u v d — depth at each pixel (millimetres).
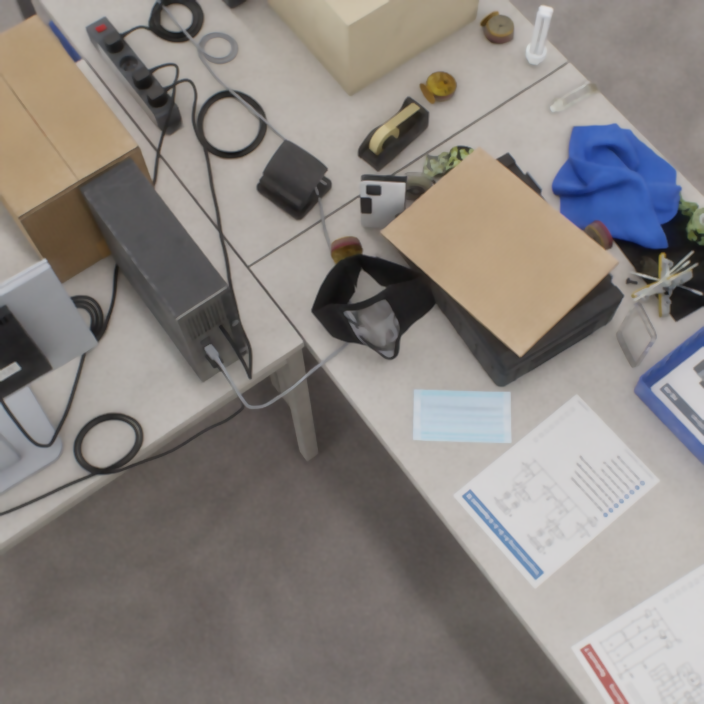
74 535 2586
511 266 1883
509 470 1861
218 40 2223
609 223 2025
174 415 1909
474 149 2113
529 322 1841
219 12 2251
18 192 1792
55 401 1922
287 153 2036
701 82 3066
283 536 2579
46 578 2547
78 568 2555
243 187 2087
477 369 1935
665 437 1881
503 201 1933
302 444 2521
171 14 2233
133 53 2158
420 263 1888
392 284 1814
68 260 1962
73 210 1848
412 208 1929
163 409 1913
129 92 2176
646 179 2077
